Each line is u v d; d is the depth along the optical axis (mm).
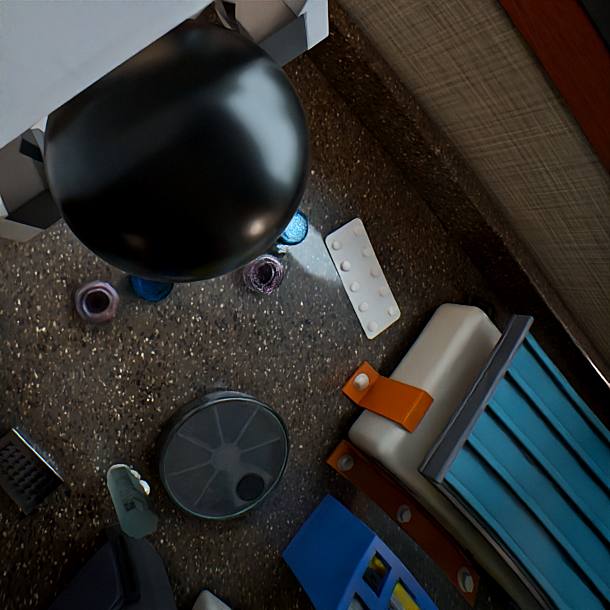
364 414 359
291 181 75
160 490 305
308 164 79
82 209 70
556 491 312
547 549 297
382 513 357
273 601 310
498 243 406
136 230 68
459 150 404
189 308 351
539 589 287
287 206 75
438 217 449
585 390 445
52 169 73
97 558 254
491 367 316
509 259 408
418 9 348
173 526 300
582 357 414
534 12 276
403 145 421
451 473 279
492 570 325
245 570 308
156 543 293
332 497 340
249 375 353
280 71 81
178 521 303
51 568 268
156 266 71
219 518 295
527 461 310
